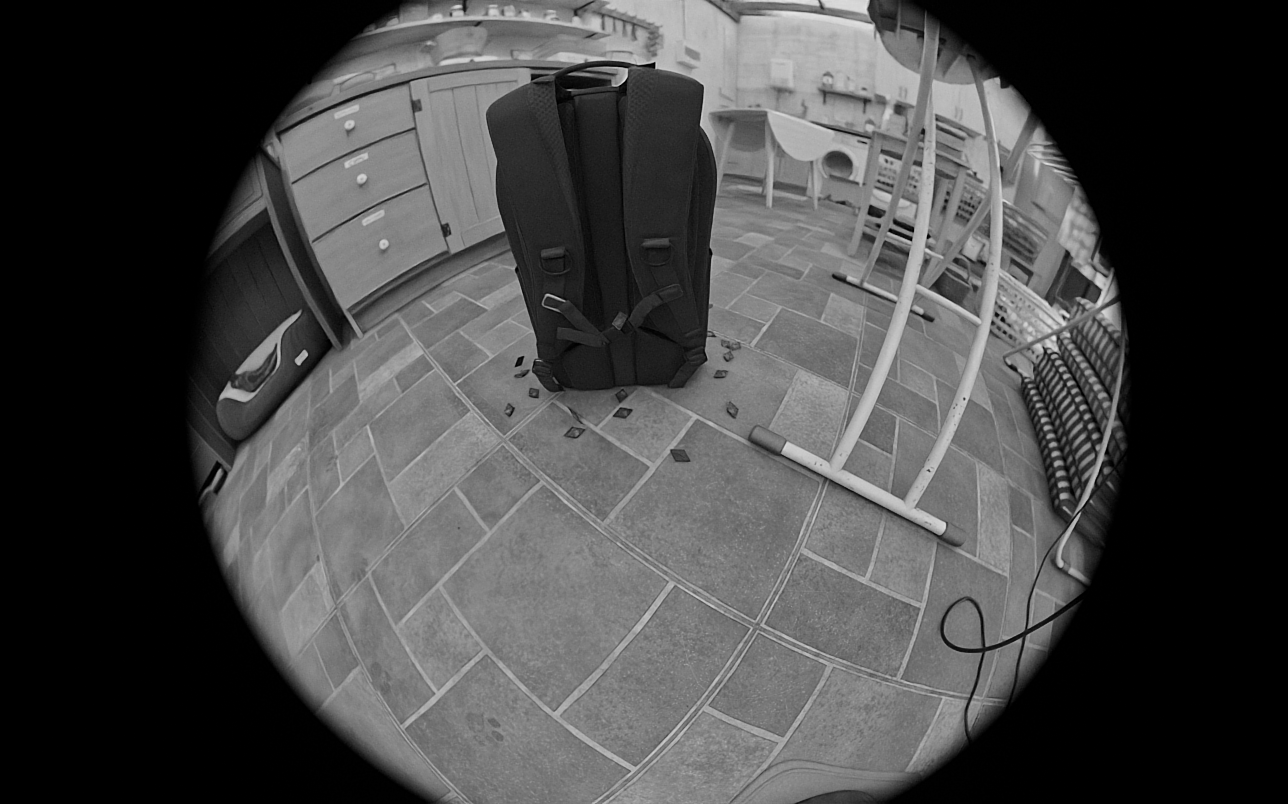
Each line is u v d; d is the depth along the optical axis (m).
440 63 0.402
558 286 0.308
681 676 0.215
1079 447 0.177
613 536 0.335
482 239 0.973
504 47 0.686
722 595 0.279
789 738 0.144
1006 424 0.400
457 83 0.479
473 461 0.403
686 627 0.255
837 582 0.271
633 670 0.220
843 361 0.553
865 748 0.103
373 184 0.496
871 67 1.232
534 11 0.579
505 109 0.156
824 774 0.092
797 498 0.357
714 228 1.224
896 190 0.393
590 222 0.296
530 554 0.311
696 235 0.315
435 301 0.835
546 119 0.171
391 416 0.467
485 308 0.749
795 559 0.301
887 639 0.204
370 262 0.632
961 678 0.117
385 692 0.131
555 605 0.270
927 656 0.167
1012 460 0.333
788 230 1.285
